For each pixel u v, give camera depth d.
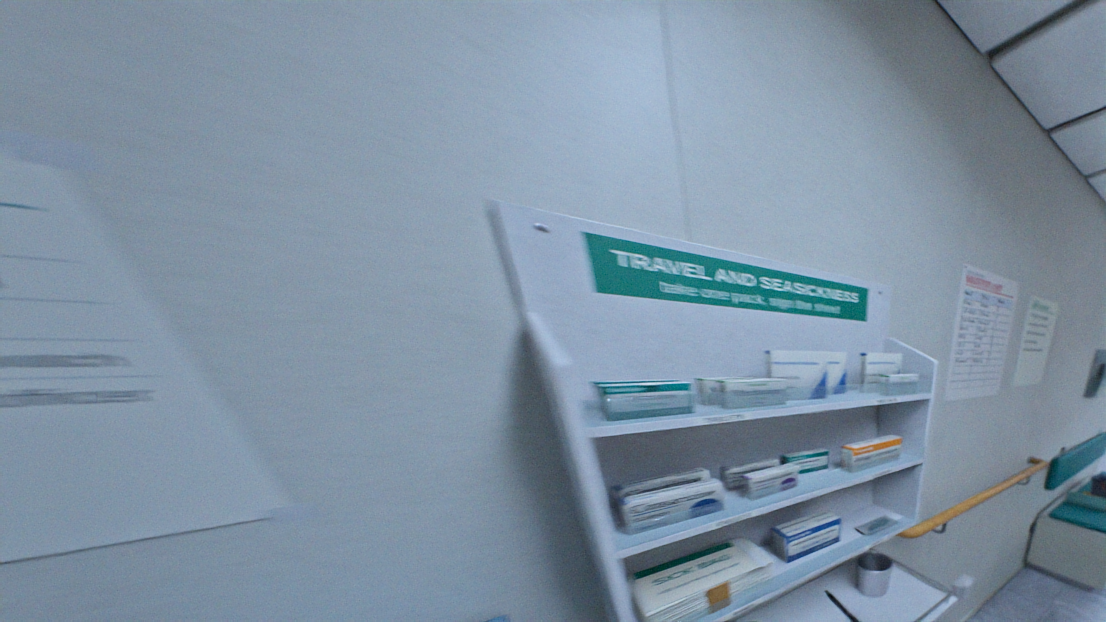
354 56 0.243
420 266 0.288
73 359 0.211
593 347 0.373
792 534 0.553
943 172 0.656
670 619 0.415
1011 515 1.547
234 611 0.277
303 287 0.256
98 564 0.235
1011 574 1.831
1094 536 1.642
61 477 0.219
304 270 0.254
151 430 0.233
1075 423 1.819
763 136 0.432
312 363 0.268
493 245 0.311
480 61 0.278
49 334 0.205
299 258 0.252
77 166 0.197
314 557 0.295
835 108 0.482
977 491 1.211
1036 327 1.133
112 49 0.196
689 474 0.444
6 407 0.203
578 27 0.307
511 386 0.346
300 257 0.252
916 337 0.744
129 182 0.209
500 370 0.337
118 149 0.204
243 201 0.232
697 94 0.376
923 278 0.705
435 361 0.308
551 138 0.316
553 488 0.393
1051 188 0.943
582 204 0.342
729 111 0.400
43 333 0.204
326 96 0.241
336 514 0.296
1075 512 1.769
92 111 0.197
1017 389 1.185
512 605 0.399
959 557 1.278
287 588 0.291
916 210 0.638
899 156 0.578
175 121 0.212
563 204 0.333
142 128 0.207
